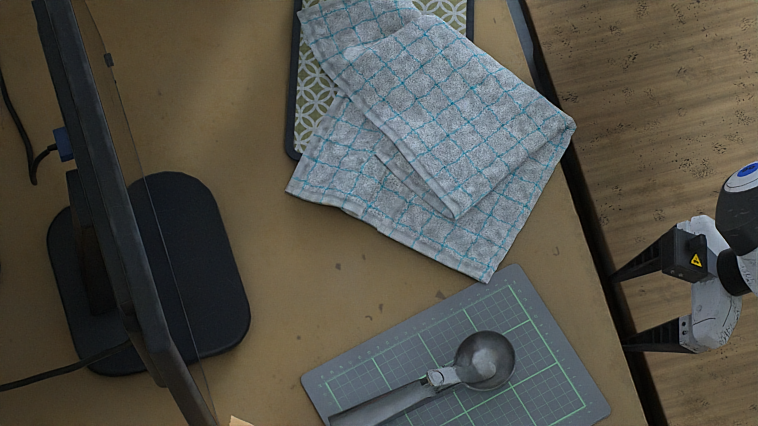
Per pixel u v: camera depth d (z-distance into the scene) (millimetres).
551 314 2101
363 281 2119
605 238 2342
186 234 2129
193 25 2247
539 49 2453
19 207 2160
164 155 2182
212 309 2094
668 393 2264
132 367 2070
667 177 2372
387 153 2156
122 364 2071
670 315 2302
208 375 2080
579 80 2425
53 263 2119
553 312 2102
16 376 2083
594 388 2064
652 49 2441
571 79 2426
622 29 2452
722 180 2369
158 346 1722
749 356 2280
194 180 2154
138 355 2075
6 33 2247
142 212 1887
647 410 2693
